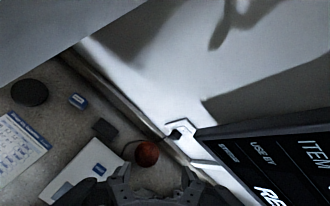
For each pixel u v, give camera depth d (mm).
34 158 437
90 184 124
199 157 543
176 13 227
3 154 409
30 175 426
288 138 181
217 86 280
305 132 164
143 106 501
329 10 145
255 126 207
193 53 259
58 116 491
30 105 436
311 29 161
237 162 281
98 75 496
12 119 435
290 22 166
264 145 212
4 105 435
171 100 391
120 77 450
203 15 209
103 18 167
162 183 603
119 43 345
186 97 350
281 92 225
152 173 593
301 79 199
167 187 608
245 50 211
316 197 229
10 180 403
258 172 267
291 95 220
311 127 157
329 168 180
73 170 369
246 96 262
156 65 330
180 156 579
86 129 521
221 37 216
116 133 547
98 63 463
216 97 301
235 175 323
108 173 406
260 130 198
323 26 155
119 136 568
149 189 563
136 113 527
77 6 121
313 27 159
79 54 490
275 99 237
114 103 567
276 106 244
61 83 518
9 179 403
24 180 418
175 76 322
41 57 135
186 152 575
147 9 248
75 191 113
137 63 361
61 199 103
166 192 601
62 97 510
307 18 157
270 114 261
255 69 222
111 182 129
